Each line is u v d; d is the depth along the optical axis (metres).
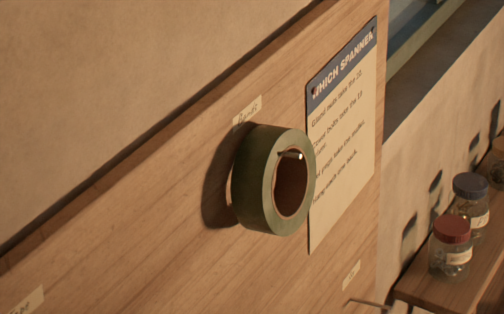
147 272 0.955
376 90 1.382
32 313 0.812
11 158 0.785
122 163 0.906
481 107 1.965
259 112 1.088
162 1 0.920
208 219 1.038
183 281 1.019
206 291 1.068
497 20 1.924
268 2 1.100
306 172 1.094
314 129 1.218
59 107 0.823
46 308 0.827
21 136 0.789
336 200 1.330
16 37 0.760
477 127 1.970
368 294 1.534
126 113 0.909
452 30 1.853
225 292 1.108
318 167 1.254
